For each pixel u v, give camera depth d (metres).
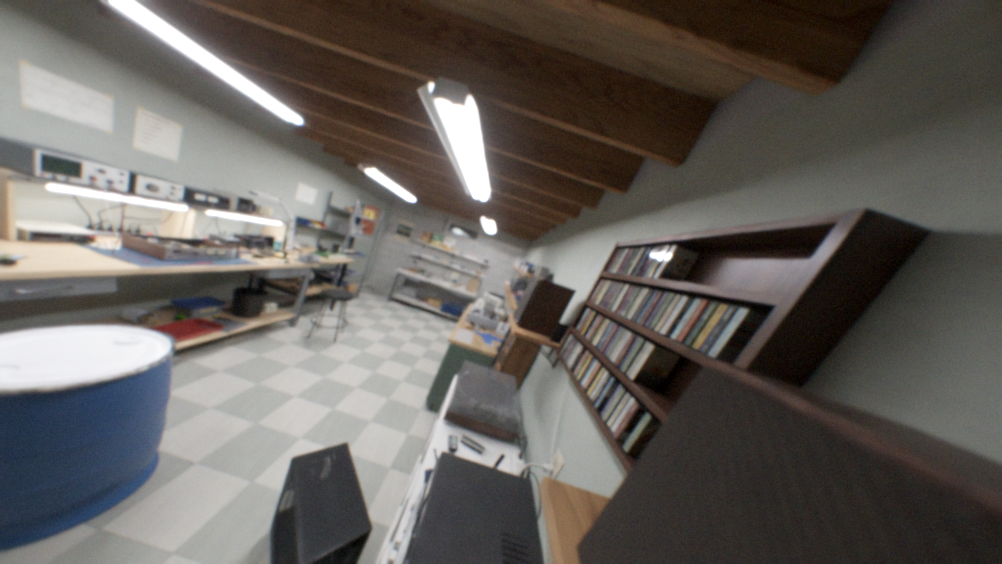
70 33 1.217
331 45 0.882
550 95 0.861
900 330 0.290
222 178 2.060
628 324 0.649
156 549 0.927
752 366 0.346
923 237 0.300
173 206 1.636
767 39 0.470
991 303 0.245
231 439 1.391
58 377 0.775
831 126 0.459
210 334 1.911
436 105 0.816
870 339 0.308
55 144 1.301
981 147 0.290
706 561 0.154
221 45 1.252
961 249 0.274
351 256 3.616
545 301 1.129
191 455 1.254
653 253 0.685
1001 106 0.289
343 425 1.719
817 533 0.119
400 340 3.279
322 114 1.662
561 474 0.793
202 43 0.985
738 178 0.617
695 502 0.175
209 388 1.657
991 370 0.232
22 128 1.204
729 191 0.627
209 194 1.786
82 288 1.154
